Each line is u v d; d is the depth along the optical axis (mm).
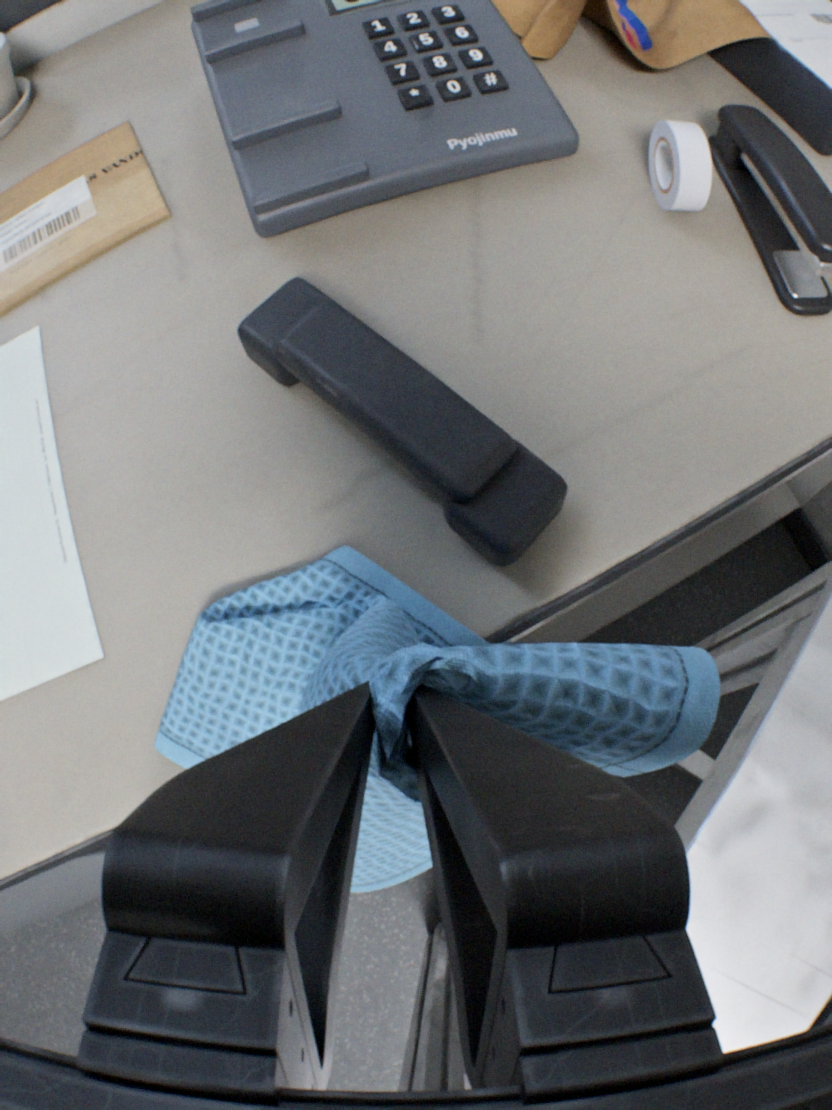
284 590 326
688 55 398
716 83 438
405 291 382
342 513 348
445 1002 706
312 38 386
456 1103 54
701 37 390
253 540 346
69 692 327
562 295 380
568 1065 54
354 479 353
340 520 347
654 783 1161
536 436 357
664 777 1163
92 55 476
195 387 370
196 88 446
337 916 100
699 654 159
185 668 310
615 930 67
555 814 78
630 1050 55
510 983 63
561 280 383
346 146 379
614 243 390
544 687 139
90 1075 50
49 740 320
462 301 380
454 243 391
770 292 380
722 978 325
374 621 239
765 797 352
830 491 1105
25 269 398
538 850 70
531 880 67
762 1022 315
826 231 325
